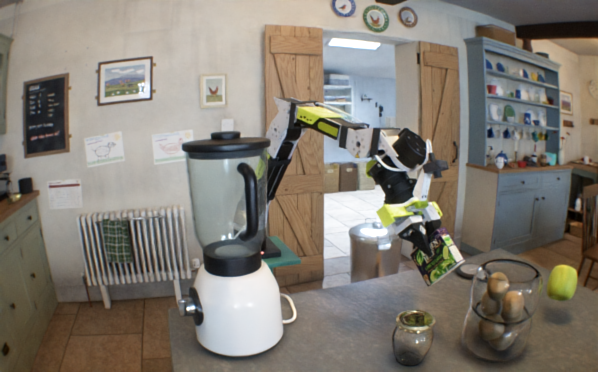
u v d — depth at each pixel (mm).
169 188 2618
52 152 2237
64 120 2233
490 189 3157
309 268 3005
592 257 1998
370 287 905
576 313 646
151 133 2496
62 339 1966
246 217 547
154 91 2435
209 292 613
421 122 3121
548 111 3717
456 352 608
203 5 2407
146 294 2692
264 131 2764
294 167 2813
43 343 1864
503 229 3205
